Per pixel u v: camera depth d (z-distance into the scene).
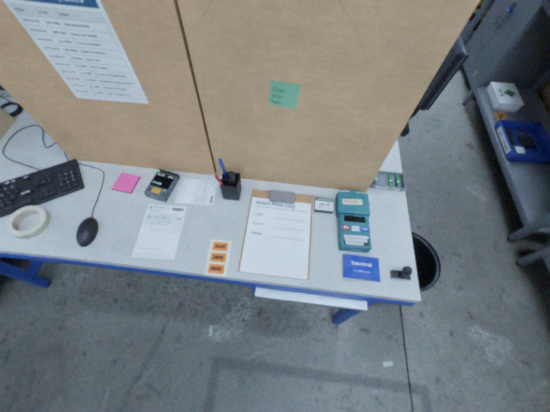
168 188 1.024
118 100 0.821
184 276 0.945
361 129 0.811
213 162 1.040
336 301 0.950
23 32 0.681
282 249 0.947
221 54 0.664
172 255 0.927
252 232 0.974
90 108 0.862
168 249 0.937
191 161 1.033
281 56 0.651
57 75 0.773
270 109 0.787
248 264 0.917
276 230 0.981
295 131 0.847
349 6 0.550
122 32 0.647
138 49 0.678
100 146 1.018
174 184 1.053
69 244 0.936
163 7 0.591
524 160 2.122
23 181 1.030
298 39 0.614
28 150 1.126
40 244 0.934
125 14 0.613
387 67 0.645
